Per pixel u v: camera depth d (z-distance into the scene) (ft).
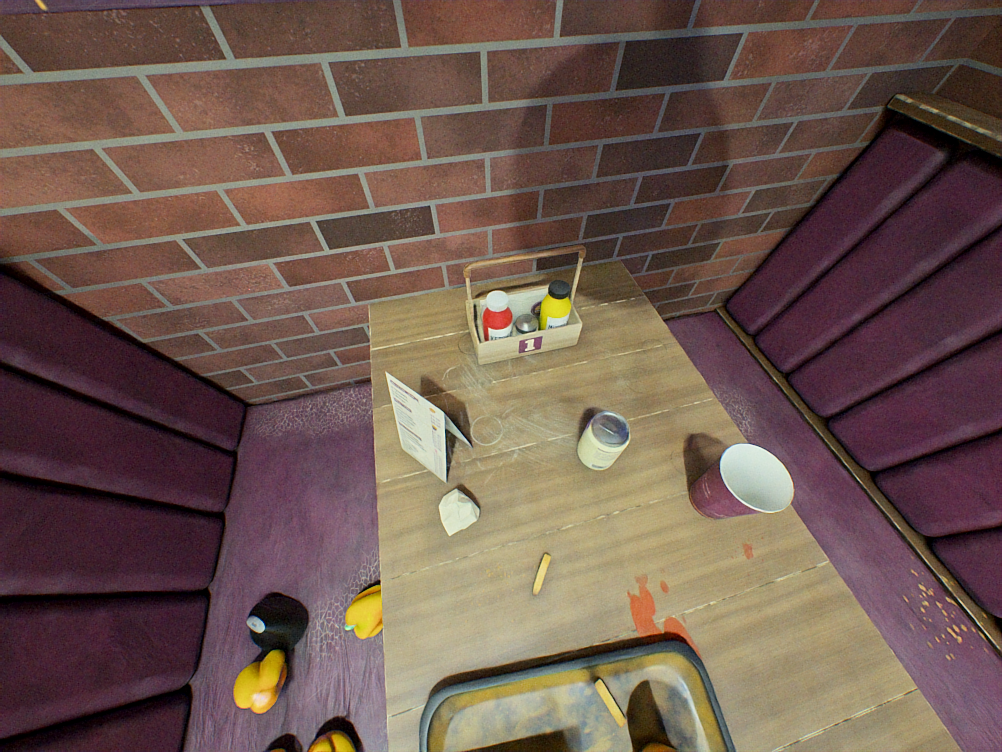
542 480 1.926
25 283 1.973
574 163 2.233
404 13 1.495
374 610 2.173
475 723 1.371
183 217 1.908
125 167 1.672
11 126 1.466
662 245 3.042
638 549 1.733
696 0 1.717
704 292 3.798
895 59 2.222
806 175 2.817
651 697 1.417
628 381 2.302
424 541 1.748
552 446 2.040
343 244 2.274
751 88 2.136
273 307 2.528
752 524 1.802
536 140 2.058
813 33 1.974
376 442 2.048
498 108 1.874
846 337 2.920
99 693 1.698
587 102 1.962
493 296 2.059
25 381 1.775
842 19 1.954
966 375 2.303
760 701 1.418
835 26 1.974
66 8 1.262
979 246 2.203
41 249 1.858
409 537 1.758
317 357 3.066
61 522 1.744
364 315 2.813
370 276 2.527
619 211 2.629
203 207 1.894
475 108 1.846
